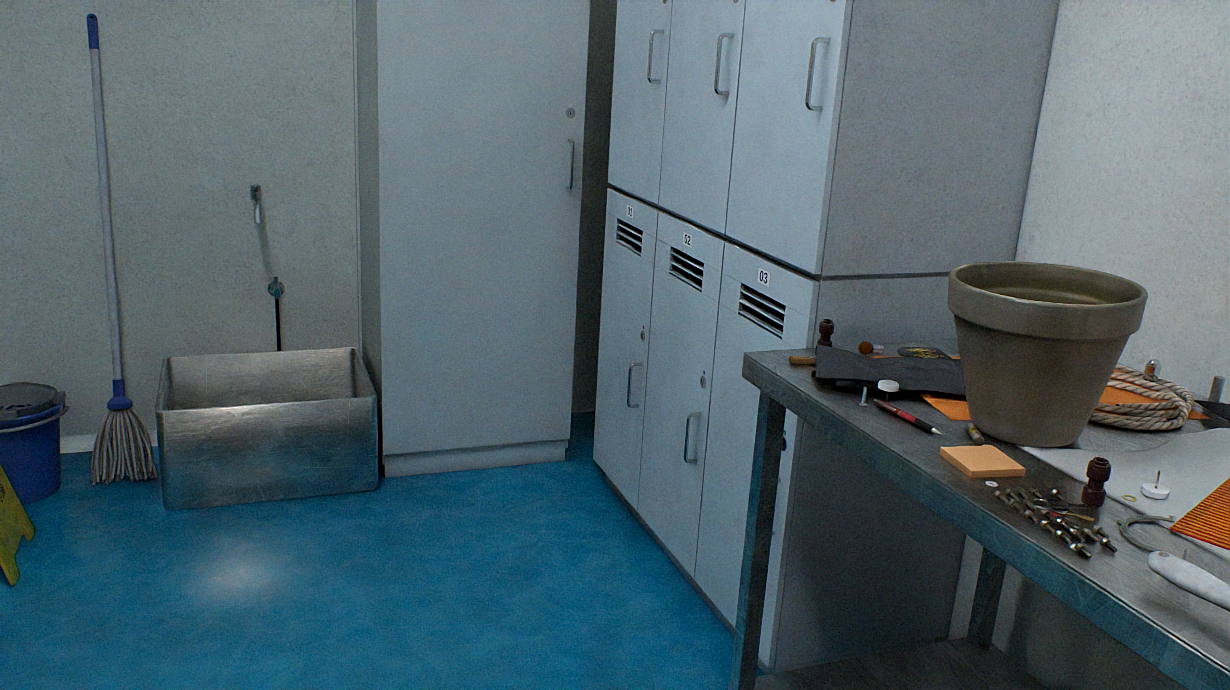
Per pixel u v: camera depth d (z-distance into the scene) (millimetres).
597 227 3623
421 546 2742
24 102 2892
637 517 2961
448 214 2945
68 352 3131
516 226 3028
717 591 2373
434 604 2472
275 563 2614
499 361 3138
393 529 2824
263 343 3332
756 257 2110
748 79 2101
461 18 2795
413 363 3043
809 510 2066
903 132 1877
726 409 2279
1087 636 1934
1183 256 1694
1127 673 1849
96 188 3023
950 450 1318
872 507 2124
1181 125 1684
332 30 3122
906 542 2187
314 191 3246
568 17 2897
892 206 1917
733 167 2184
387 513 2914
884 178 1892
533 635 2370
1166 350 1735
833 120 1822
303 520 2845
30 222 2988
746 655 1861
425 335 3030
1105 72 1823
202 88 3043
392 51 2757
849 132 1837
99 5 2886
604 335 3007
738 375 2215
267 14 3045
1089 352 1285
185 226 3142
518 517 2936
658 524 2692
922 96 1868
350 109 3210
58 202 2999
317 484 2976
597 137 3523
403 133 2832
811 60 1811
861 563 2160
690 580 2629
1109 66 1814
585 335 3733
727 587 2323
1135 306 1274
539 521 2920
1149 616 969
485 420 3181
